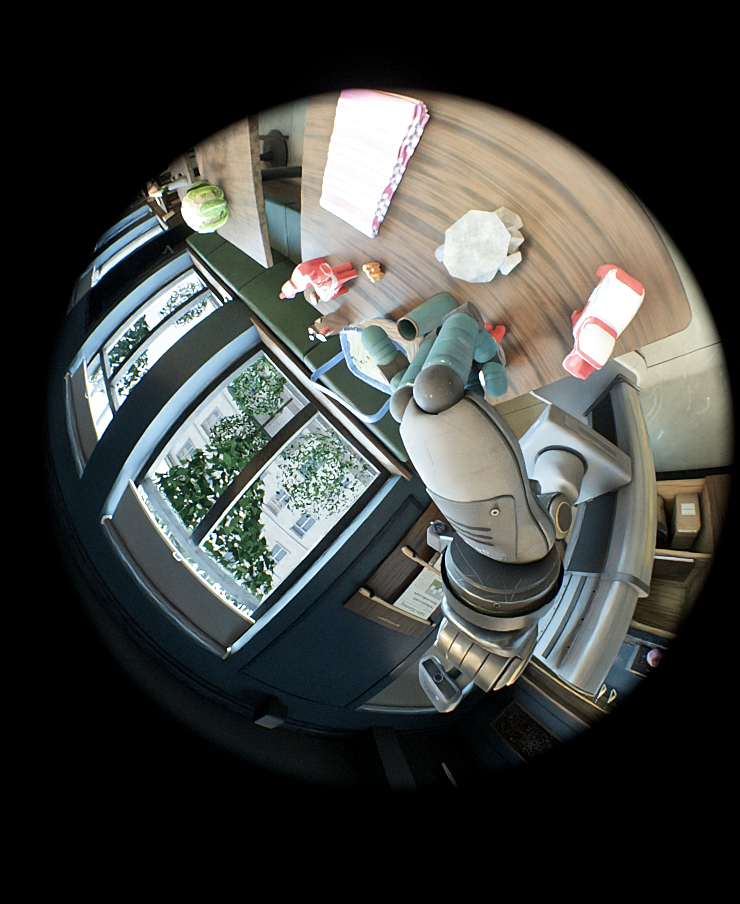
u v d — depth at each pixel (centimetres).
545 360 20.7
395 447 78.4
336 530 87.3
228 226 31.7
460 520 5.5
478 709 68.4
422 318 21.7
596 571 17.1
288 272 68.0
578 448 27.0
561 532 23.0
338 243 26.0
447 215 13.3
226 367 77.3
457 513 5.4
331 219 21.1
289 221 45.5
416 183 10.6
